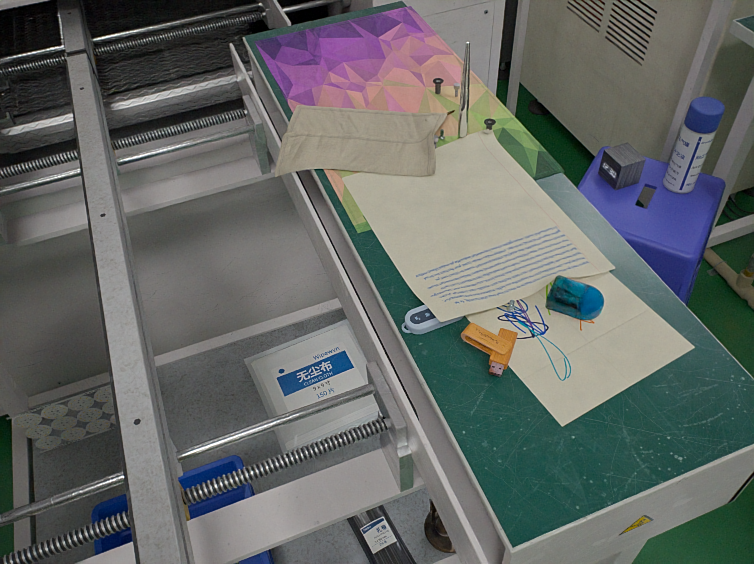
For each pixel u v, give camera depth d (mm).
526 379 639
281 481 1294
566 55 2077
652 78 1745
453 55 1040
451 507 578
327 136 909
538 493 564
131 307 690
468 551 567
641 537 673
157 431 595
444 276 731
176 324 1568
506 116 926
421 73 1009
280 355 1447
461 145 879
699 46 1417
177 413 1405
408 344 673
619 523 602
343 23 1124
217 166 1137
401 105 955
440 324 681
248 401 1418
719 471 606
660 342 662
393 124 923
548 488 566
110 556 702
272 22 1270
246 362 1466
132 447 582
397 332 687
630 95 1848
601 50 1908
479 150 877
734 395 619
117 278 718
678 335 666
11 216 1114
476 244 762
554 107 2232
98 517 1131
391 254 758
